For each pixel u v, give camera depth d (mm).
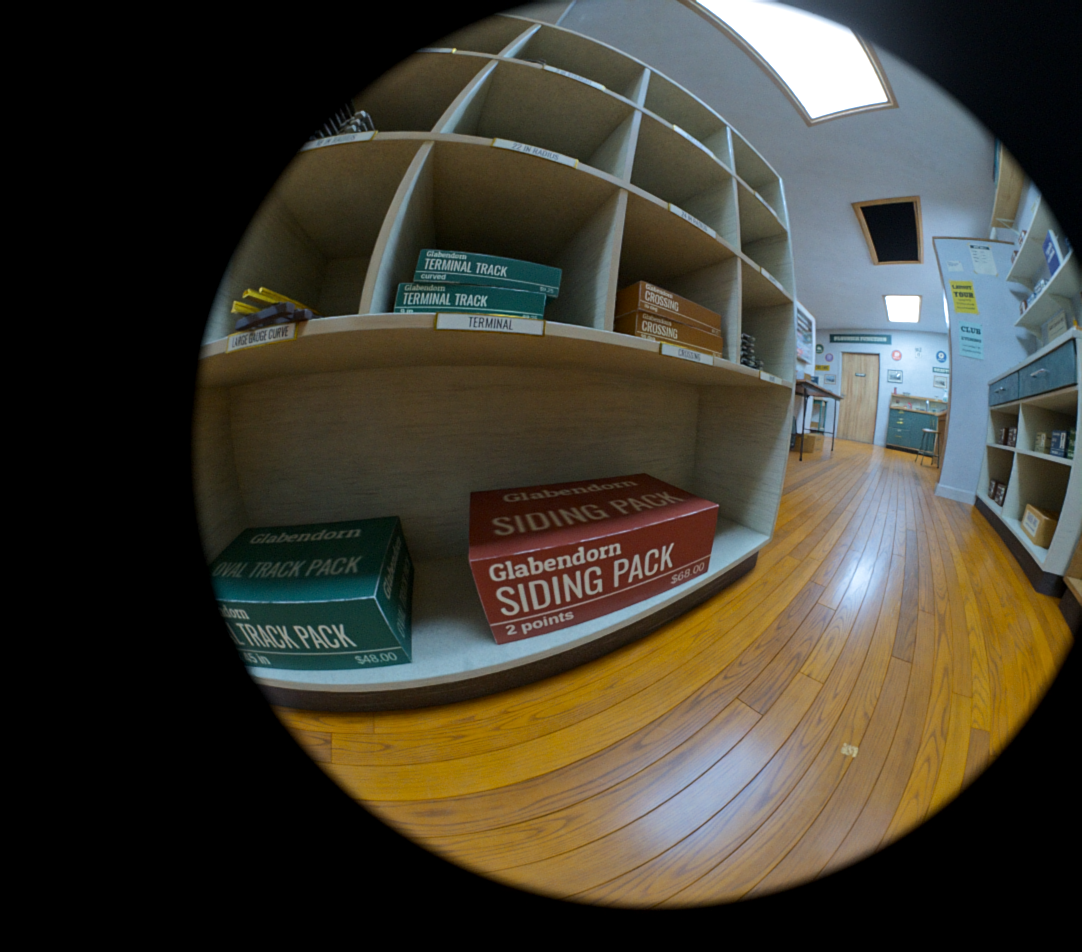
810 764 148
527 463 520
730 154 331
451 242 284
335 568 156
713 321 390
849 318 4201
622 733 235
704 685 328
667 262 439
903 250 1647
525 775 138
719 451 766
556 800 112
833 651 356
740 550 579
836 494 1354
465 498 443
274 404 142
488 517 342
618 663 372
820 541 824
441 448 401
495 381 449
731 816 97
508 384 467
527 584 280
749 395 674
